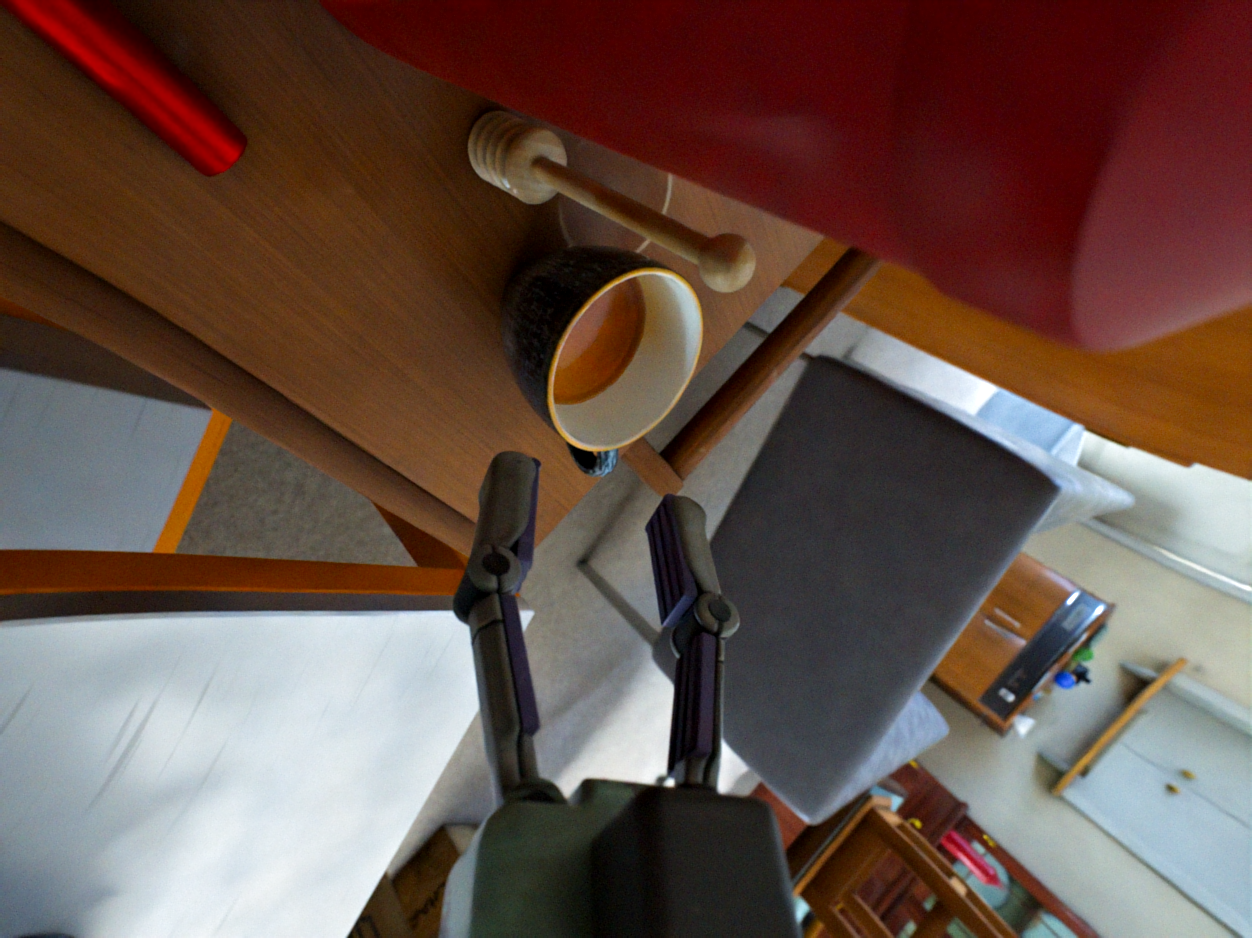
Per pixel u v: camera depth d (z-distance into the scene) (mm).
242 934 387
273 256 190
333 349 214
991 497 983
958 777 3425
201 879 343
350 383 224
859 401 1116
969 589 1001
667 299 238
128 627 248
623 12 77
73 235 165
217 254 182
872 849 1581
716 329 327
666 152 95
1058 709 3389
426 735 396
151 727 277
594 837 109
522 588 1504
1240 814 3187
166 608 256
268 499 1008
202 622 264
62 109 157
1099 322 63
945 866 1759
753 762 1225
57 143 158
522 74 107
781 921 90
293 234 190
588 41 86
